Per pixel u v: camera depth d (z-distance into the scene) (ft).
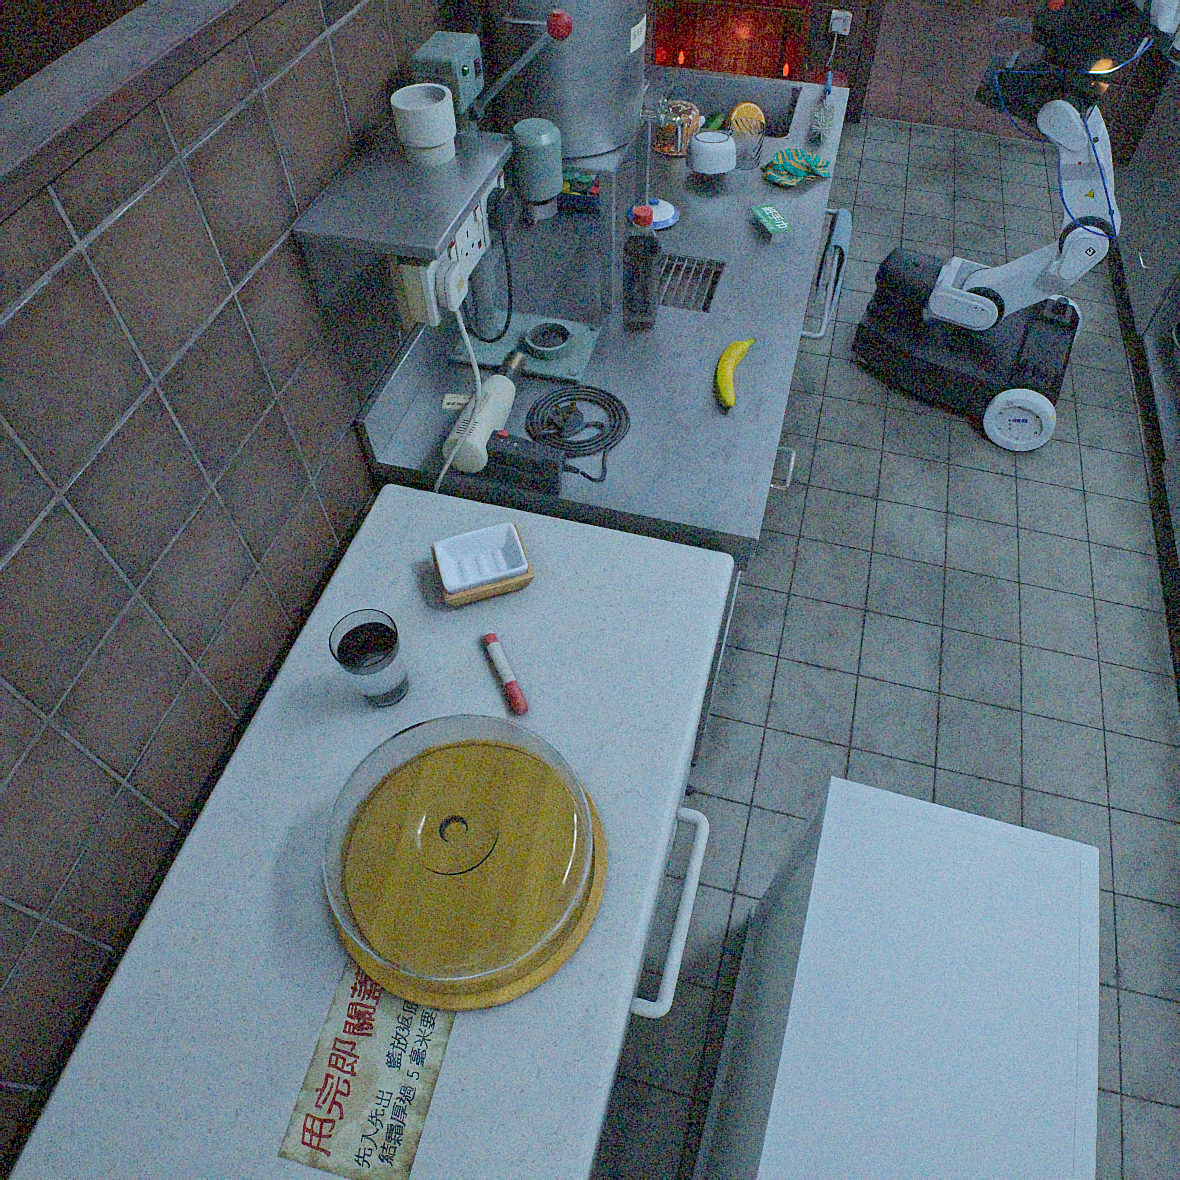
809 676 6.668
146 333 2.568
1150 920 5.501
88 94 2.148
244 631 3.482
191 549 3.027
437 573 3.642
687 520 3.962
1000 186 11.097
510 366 4.367
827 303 5.073
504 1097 2.579
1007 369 8.001
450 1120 2.541
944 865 3.309
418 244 3.080
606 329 4.810
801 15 10.137
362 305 3.847
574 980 2.785
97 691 2.695
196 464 2.952
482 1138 2.511
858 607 7.052
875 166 11.387
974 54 13.730
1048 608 7.023
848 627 6.935
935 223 10.528
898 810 3.448
